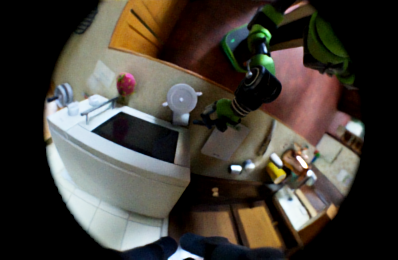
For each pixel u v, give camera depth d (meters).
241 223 0.525
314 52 0.100
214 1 0.782
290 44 0.491
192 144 0.497
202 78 0.376
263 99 0.220
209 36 0.996
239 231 0.464
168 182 0.212
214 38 1.011
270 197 0.749
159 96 0.384
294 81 1.332
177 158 0.265
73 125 0.152
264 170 0.689
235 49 0.875
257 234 0.454
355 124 1.953
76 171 0.178
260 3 0.784
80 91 0.301
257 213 0.636
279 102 1.467
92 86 0.309
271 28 0.264
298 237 0.339
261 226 0.521
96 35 0.219
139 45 0.497
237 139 0.495
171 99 0.323
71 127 0.145
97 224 0.176
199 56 1.092
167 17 0.587
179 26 0.903
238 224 0.514
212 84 0.392
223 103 0.279
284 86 1.356
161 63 0.333
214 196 0.574
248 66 0.222
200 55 1.088
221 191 0.553
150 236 0.257
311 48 0.102
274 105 1.480
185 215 0.497
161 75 0.352
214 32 0.977
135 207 0.273
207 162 0.562
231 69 1.195
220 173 0.621
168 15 0.578
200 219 0.507
